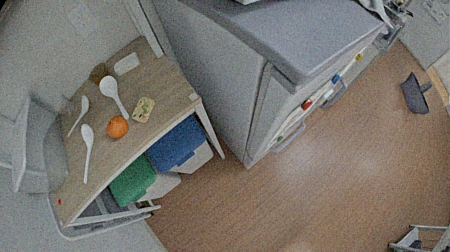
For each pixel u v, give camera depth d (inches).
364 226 40.90
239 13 7.14
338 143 48.51
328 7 7.81
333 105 52.10
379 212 41.76
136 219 34.79
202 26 9.79
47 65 9.25
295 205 43.87
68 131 14.22
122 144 13.73
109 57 17.24
